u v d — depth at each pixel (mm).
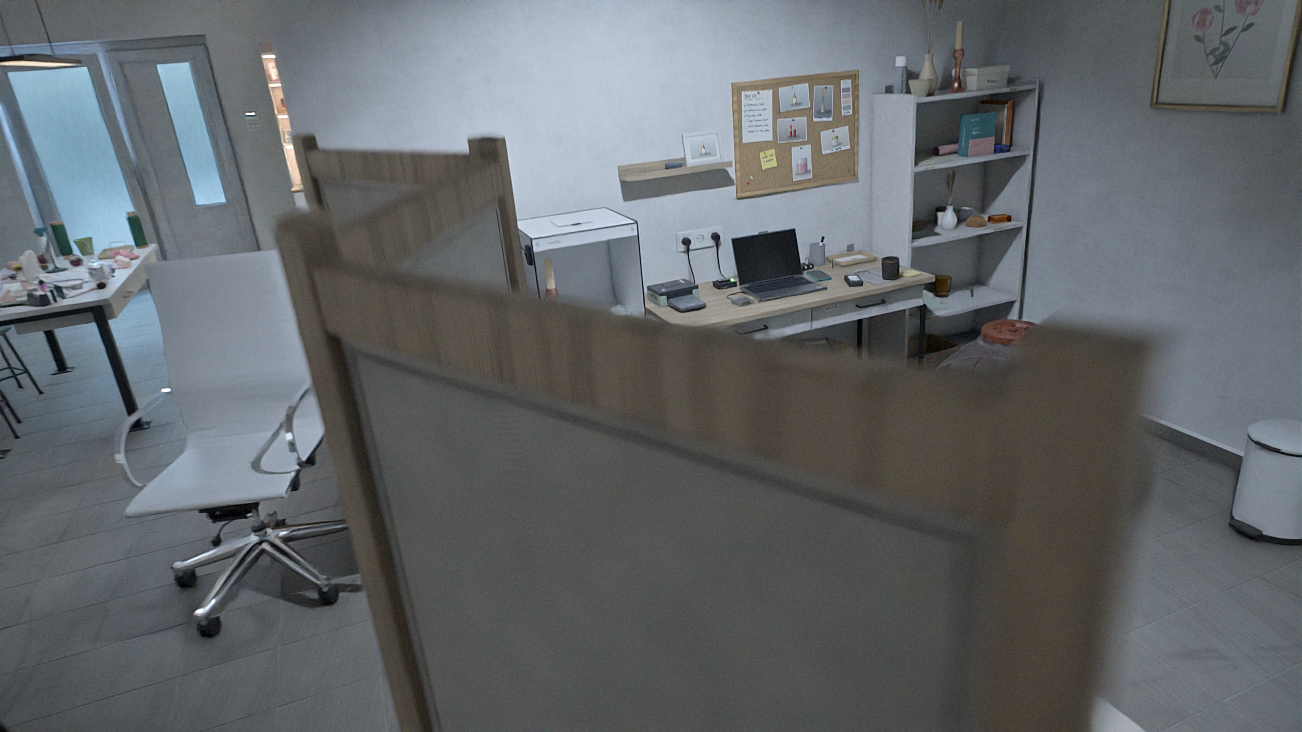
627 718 414
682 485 329
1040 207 3891
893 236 3776
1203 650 2370
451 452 439
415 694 569
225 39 7192
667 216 3524
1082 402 207
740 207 3645
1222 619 2481
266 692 2516
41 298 4182
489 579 459
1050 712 243
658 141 3402
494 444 409
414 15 2909
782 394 271
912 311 3895
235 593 3016
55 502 3807
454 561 479
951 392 233
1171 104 3177
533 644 451
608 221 3059
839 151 3736
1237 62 2932
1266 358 3063
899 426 246
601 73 3225
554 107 3197
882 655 291
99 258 5237
